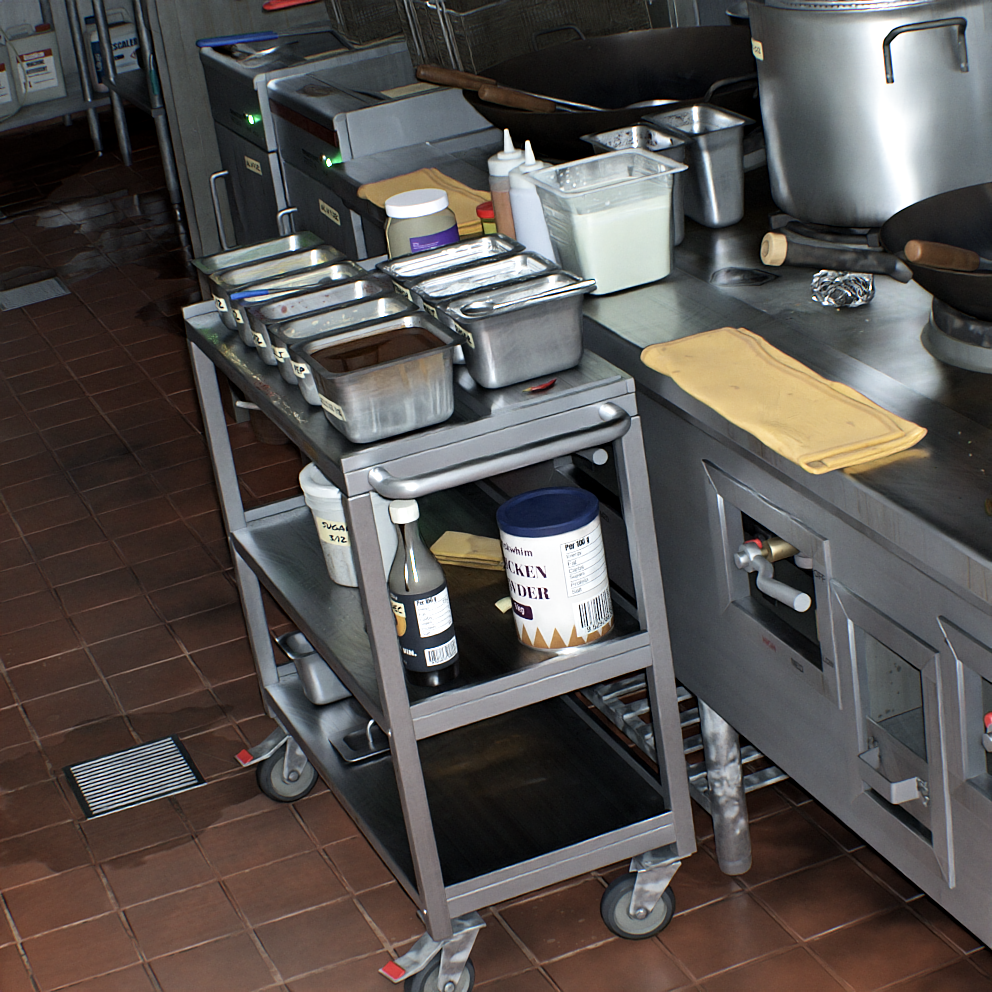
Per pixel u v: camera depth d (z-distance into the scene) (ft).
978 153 9.877
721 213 10.608
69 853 11.443
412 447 8.715
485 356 8.935
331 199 13.065
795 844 10.568
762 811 10.881
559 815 9.912
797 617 8.990
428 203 10.074
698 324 9.208
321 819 11.428
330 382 8.814
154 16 15.924
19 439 17.382
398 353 8.938
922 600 7.628
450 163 12.199
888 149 9.810
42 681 13.362
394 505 9.105
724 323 9.174
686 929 10.056
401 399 8.847
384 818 10.103
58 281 21.342
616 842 9.641
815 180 10.047
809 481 7.898
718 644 9.479
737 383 8.414
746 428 8.034
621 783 10.087
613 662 9.350
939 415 7.959
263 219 14.460
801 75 9.864
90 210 23.715
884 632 7.923
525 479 11.268
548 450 8.673
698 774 10.592
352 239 12.879
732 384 8.408
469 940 9.618
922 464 7.587
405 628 9.230
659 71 12.675
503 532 9.369
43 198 24.589
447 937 9.469
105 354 19.019
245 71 13.891
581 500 9.461
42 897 11.072
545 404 8.868
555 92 12.565
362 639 9.825
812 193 10.087
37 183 25.306
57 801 11.970
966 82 9.740
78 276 21.406
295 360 9.286
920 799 8.065
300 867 11.022
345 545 10.222
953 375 8.520
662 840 9.723
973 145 9.852
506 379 9.003
